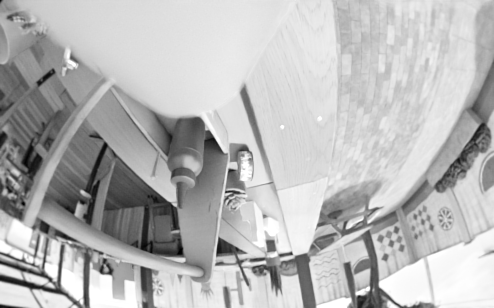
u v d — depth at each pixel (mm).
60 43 137
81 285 3255
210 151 377
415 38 880
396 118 1726
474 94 1239
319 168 467
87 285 1702
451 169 2275
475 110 1423
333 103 310
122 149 396
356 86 1386
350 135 1886
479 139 1279
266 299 5322
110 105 294
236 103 351
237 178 490
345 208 3780
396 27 856
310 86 280
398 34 905
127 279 4749
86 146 1479
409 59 1085
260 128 341
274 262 1524
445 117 1751
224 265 1806
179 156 276
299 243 1200
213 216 286
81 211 2331
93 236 88
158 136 328
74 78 212
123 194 2312
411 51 1006
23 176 635
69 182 1941
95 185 1208
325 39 214
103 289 3337
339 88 1405
